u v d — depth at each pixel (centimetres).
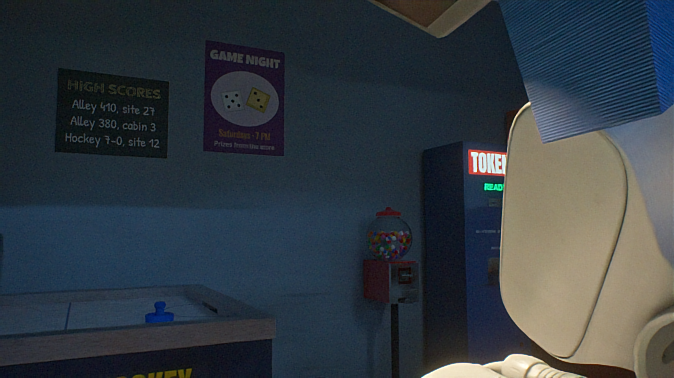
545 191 10.3
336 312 288.9
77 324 166.8
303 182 286.6
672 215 8.7
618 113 6.7
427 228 315.5
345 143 300.7
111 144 243.2
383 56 318.0
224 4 274.7
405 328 308.5
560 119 7.8
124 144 245.8
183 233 255.1
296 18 293.3
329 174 294.3
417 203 320.2
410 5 9.5
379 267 279.5
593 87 7.0
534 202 10.9
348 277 294.2
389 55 320.1
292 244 280.5
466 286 281.7
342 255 293.7
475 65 351.6
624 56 6.5
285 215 280.1
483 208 291.8
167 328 139.7
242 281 266.4
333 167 295.8
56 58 236.2
